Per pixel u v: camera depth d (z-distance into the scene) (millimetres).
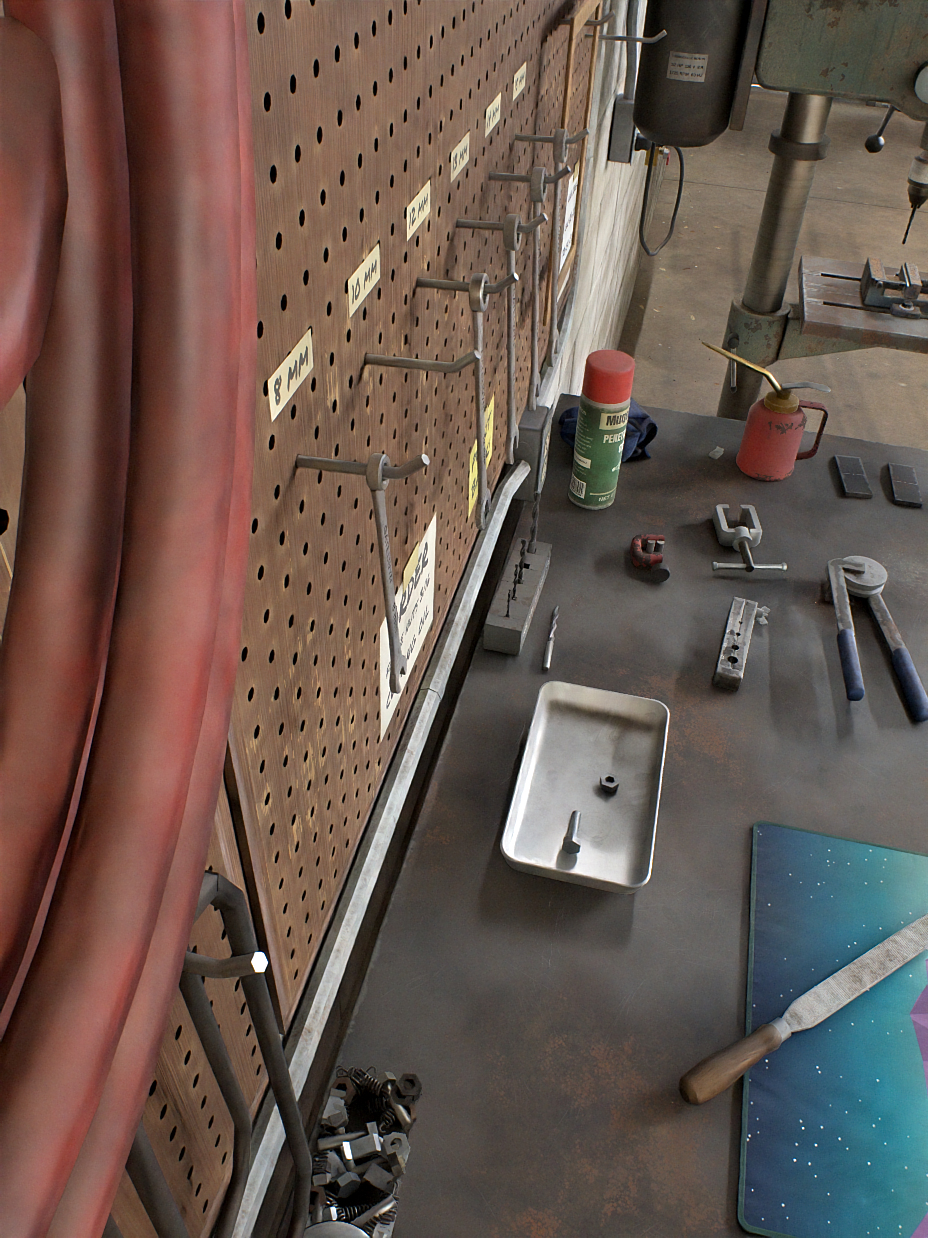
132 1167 272
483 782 1028
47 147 138
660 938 901
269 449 416
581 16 878
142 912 150
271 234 377
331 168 425
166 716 153
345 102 426
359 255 484
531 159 919
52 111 137
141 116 136
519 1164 753
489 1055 816
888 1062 815
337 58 409
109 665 157
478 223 669
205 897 281
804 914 919
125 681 153
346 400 507
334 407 493
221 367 150
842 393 3494
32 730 156
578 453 1346
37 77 135
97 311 152
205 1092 486
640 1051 822
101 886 147
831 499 1427
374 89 463
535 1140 767
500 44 701
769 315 1816
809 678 1155
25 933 155
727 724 1098
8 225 136
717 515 1350
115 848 148
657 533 1353
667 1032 835
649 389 3465
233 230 147
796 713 1113
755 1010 847
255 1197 633
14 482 250
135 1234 425
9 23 133
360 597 606
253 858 495
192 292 144
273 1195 772
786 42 1507
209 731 183
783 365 3633
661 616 1228
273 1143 658
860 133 5891
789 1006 838
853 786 1038
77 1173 161
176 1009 427
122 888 148
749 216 4761
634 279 3994
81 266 148
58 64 137
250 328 174
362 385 529
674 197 4918
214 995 474
